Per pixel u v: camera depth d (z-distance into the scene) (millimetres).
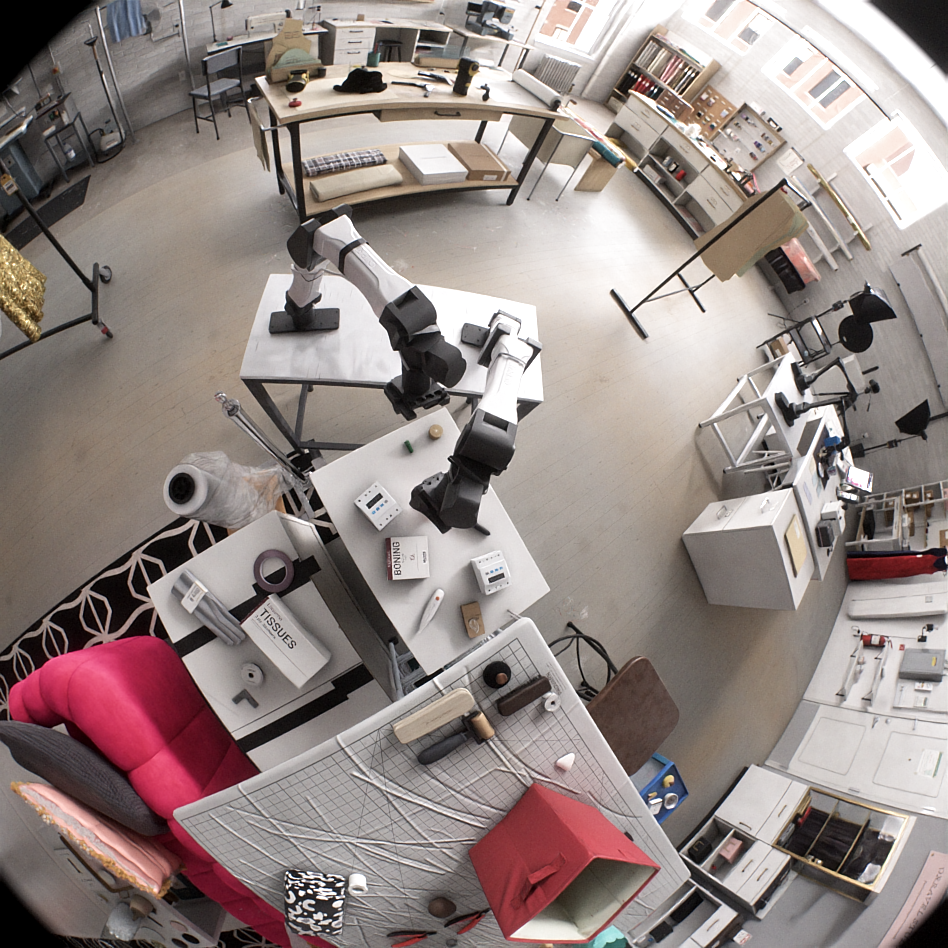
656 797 1001
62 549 955
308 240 415
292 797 483
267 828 441
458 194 2101
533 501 1811
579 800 665
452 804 581
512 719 663
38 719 394
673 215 3169
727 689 2075
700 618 2068
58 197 924
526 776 643
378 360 851
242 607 779
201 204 1460
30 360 926
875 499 3694
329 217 429
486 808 599
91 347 1132
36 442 938
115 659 721
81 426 1082
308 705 781
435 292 942
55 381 1017
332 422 1561
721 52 1813
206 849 365
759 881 945
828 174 2082
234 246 1513
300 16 1120
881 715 1501
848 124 1287
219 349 1422
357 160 1565
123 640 868
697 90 2615
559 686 710
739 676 2140
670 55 2354
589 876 488
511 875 433
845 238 2471
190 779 661
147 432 1237
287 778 492
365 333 853
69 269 1052
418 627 784
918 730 1019
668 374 2370
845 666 2335
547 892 356
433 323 538
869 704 1716
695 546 2006
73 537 996
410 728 573
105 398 1156
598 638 1791
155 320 1303
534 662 703
